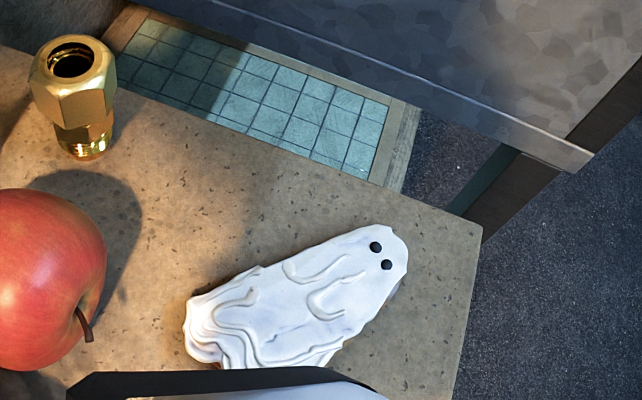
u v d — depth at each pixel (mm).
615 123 363
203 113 1012
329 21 371
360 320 240
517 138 408
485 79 371
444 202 1410
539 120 386
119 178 259
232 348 223
